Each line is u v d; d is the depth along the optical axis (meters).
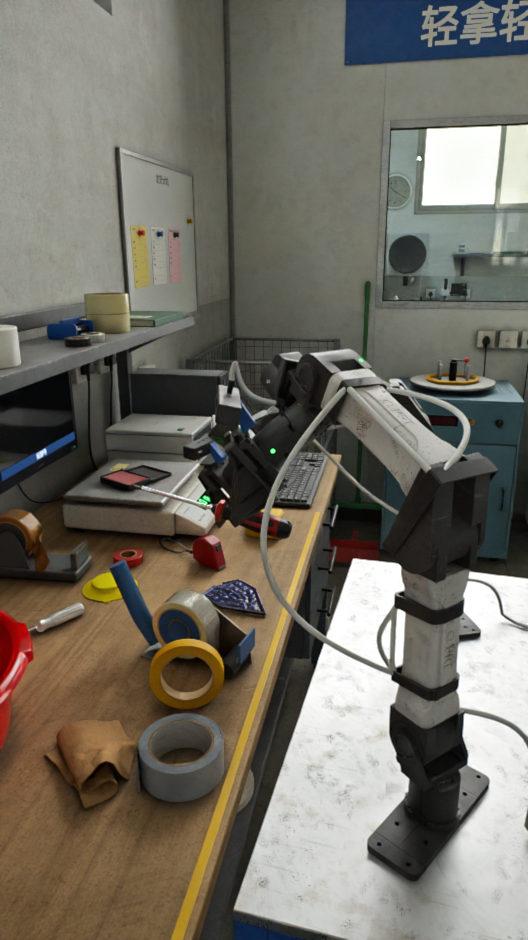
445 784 0.803
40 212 1.724
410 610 0.761
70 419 1.830
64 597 1.304
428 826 0.807
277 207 3.472
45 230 1.752
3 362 1.188
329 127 3.308
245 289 3.636
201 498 1.656
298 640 1.845
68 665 1.091
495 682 1.099
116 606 1.270
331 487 1.902
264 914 0.718
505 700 1.055
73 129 1.868
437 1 3.053
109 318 1.668
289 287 3.585
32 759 0.890
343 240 3.457
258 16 3.221
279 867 0.773
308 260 3.523
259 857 0.786
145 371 2.121
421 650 0.769
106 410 2.183
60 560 1.406
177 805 0.815
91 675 1.065
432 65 3.139
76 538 1.571
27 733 0.938
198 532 1.542
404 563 0.735
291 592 1.317
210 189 3.192
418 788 0.806
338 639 1.222
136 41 2.255
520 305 3.380
